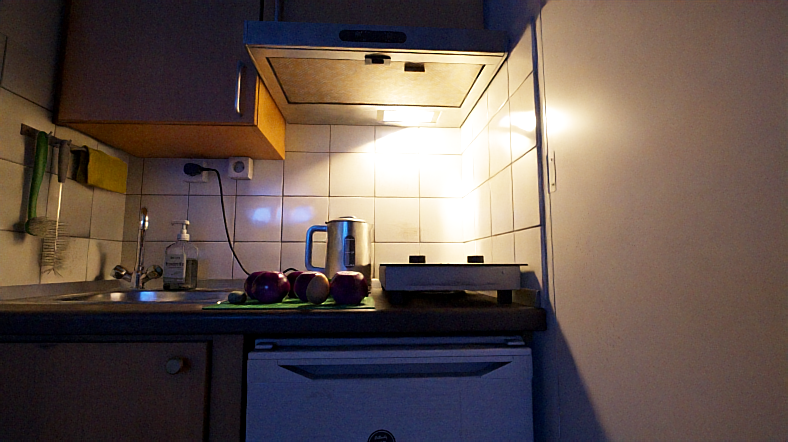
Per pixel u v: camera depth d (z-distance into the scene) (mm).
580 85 577
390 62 881
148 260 1207
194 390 643
